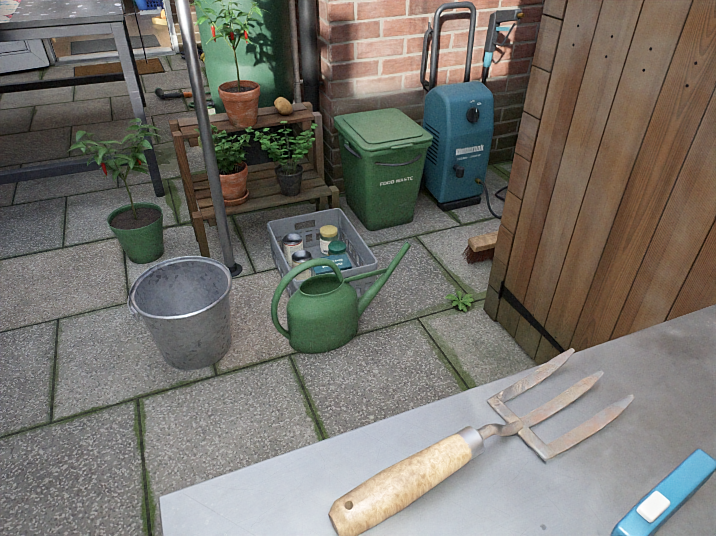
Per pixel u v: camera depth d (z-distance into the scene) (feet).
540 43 4.160
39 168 7.146
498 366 5.290
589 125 3.890
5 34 6.147
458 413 1.566
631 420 1.550
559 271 4.579
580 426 1.511
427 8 6.975
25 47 12.621
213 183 5.730
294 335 5.300
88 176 8.522
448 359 5.369
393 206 7.116
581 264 4.304
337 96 7.190
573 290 4.467
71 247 6.915
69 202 7.854
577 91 3.923
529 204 4.752
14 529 3.953
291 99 7.763
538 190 4.593
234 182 6.175
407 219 7.375
